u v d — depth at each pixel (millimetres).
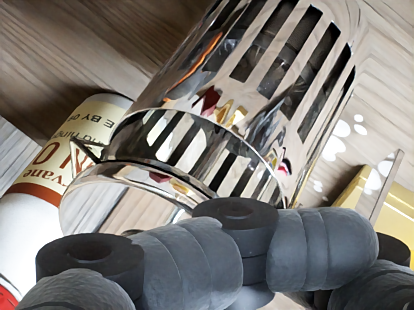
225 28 344
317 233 209
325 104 344
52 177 436
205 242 197
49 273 177
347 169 449
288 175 317
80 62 482
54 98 512
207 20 357
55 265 179
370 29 387
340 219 212
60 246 188
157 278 186
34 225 419
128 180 285
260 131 311
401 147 424
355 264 210
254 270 206
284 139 318
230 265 198
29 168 448
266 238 205
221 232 201
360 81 408
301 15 352
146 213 291
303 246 207
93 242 191
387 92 406
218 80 319
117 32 455
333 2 365
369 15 383
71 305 162
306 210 214
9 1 475
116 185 288
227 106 311
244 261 204
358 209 376
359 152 438
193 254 194
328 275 211
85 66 483
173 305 189
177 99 313
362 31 376
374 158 436
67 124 471
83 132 460
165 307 187
